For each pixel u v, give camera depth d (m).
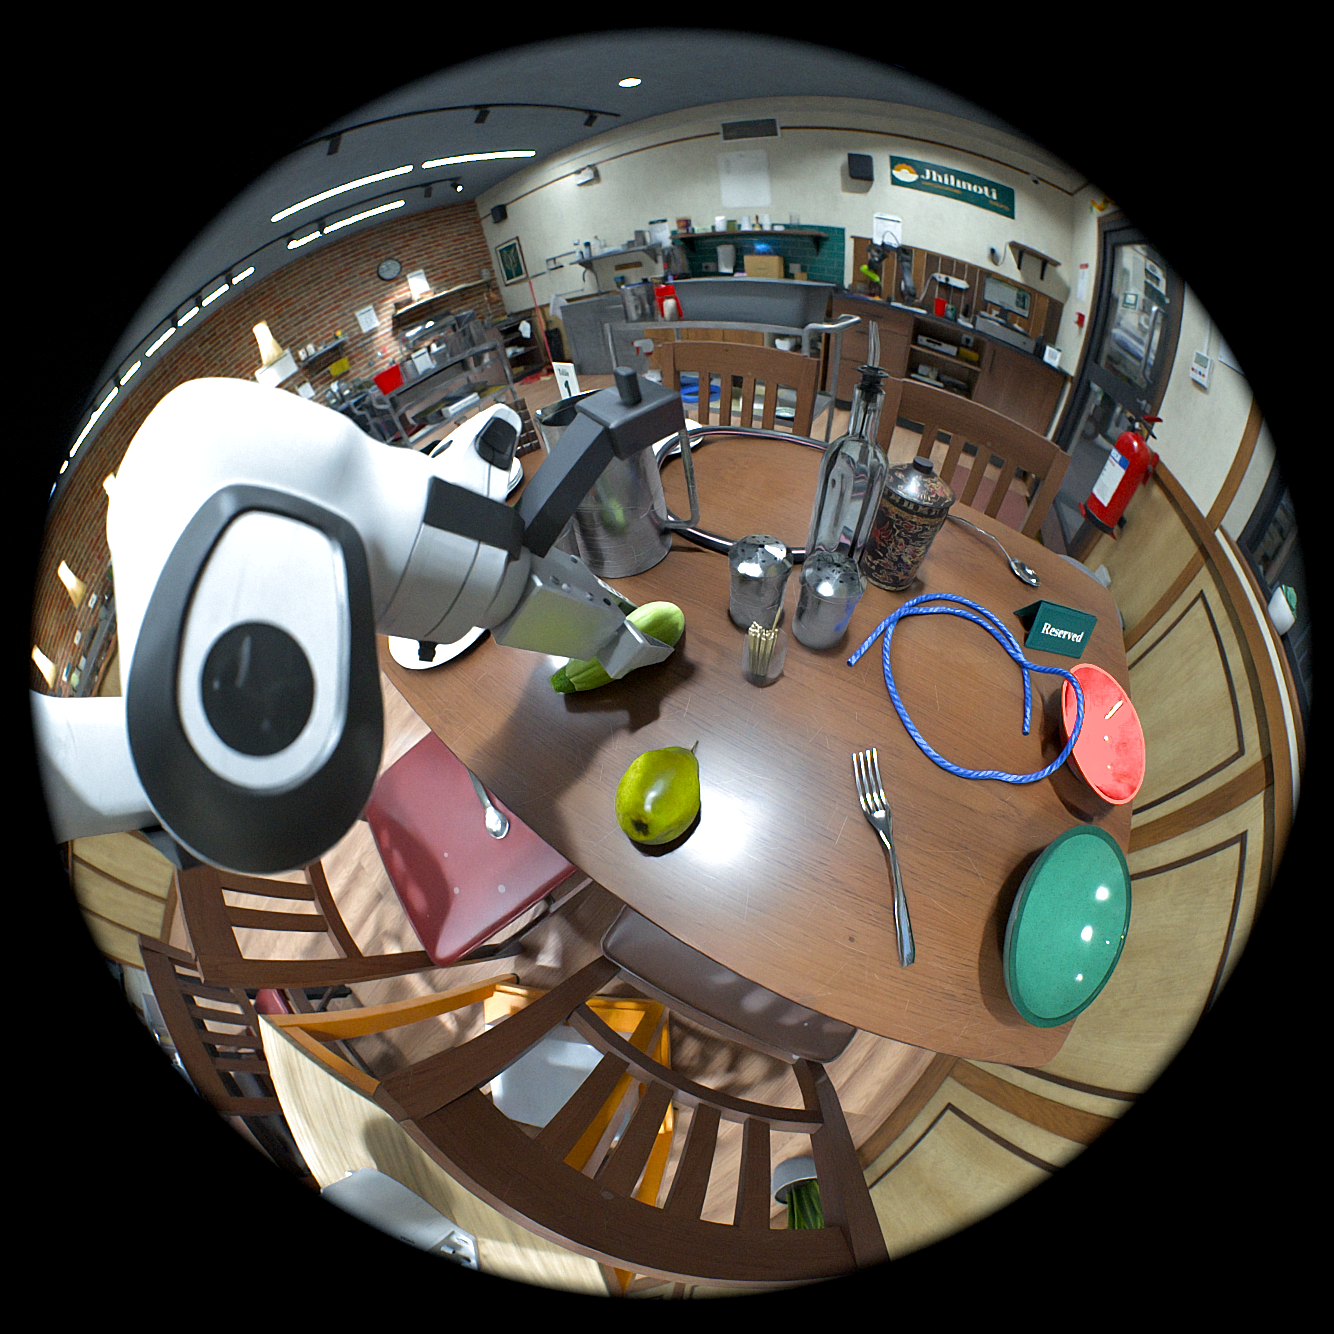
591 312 2.645
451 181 1.075
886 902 0.230
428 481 0.122
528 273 2.764
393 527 0.112
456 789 0.617
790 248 1.696
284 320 1.288
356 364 2.351
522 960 0.792
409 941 0.806
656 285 2.101
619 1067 0.245
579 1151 0.135
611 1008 0.613
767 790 0.293
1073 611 0.282
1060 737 0.250
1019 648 0.320
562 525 0.192
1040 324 1.037
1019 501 1.622
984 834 0.239
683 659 0.370
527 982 0.756
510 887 0.516
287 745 0.059
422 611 0.139
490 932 0.484
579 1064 0.469
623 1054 0.265
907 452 1.926
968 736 0.289
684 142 0.995
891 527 0.327
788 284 0.714
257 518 0.055
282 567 0.062
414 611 0.136
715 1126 0.185
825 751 0.304
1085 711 0.260
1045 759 0.258
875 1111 0.419
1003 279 0.962
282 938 0.732
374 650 0.096
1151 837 0.291
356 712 0.079
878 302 1.448
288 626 0.062
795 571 0.418
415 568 0.124
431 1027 0.646
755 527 0.466
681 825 0.242
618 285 2.553
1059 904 0.177
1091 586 0.361
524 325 3.200
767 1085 0.544
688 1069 0.599
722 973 0.422
